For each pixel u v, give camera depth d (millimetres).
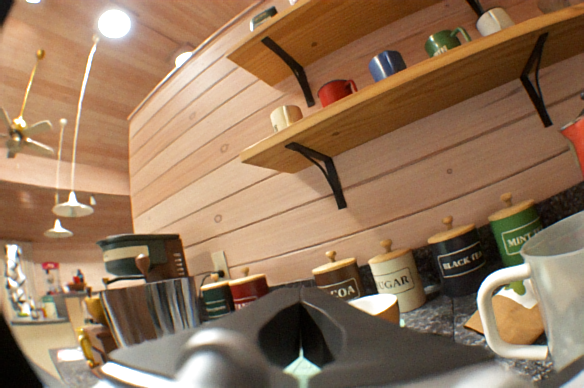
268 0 945
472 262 425
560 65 508
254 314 76
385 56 498
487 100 584
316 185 738
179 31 2751
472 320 260
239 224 832
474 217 565
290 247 745
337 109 489
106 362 259
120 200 3902
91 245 3591
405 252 489
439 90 512
